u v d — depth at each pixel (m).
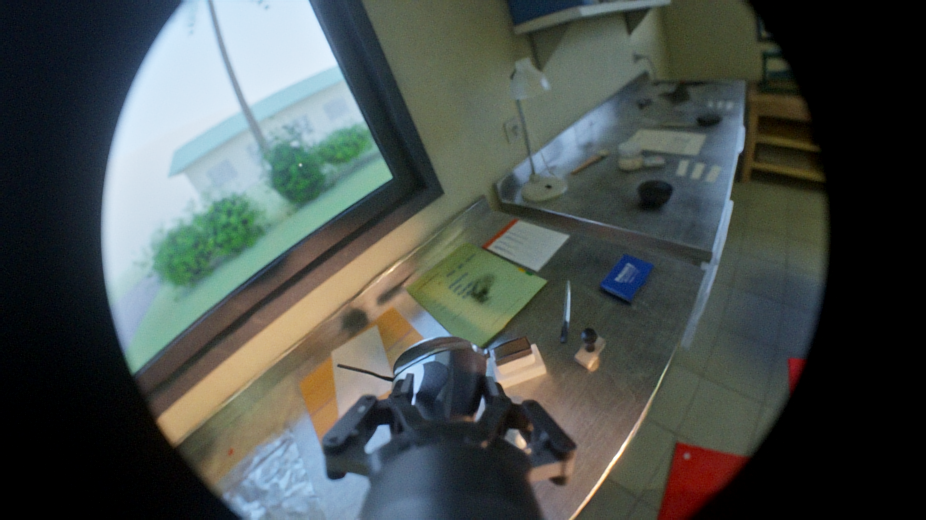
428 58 0.738
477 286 0.702
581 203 0.847
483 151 0.952
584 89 1.271
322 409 0.545
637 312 0.497
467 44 0.804
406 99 0.731
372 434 0.157
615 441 0.339
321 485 0.400
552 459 0.124
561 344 0.507
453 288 0.725
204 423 0.516
